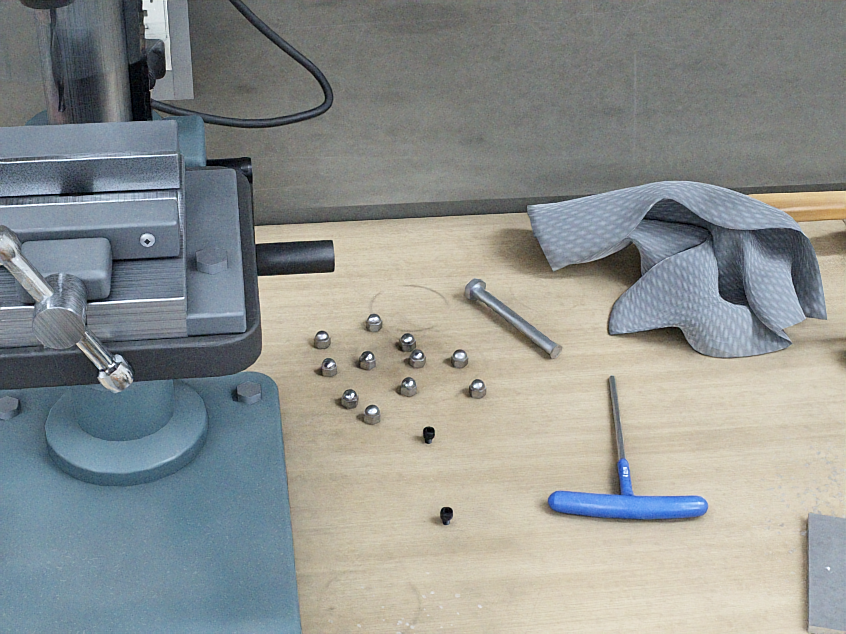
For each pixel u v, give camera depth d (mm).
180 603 816
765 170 1254
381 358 1064
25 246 632
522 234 1208
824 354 1084
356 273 1154
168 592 823
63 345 601
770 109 1219
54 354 633
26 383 640
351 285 1140
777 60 1192
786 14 1168
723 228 1113
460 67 1155
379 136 1181
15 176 688
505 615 862
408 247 1187
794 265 1120
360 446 983
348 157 1189
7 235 577
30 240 639
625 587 883
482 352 1073
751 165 1249
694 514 927
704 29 1166
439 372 1052
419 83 1158
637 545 913
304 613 858
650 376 1056
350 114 1166
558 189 1236
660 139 1221
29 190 694
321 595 870
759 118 1222
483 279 1152
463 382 1044
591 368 1062
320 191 1204
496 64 1158
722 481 965
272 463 915
